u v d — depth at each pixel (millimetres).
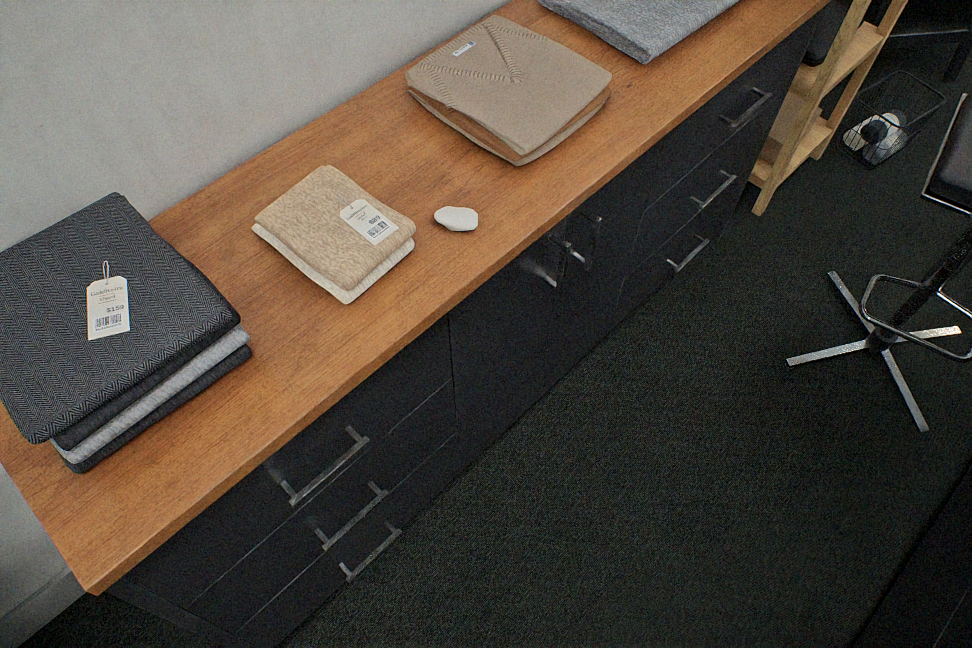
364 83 1337
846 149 2501
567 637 1633
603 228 1426
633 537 1759
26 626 1588
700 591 1690
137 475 908
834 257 2244
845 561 1731
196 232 1128
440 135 1252
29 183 981
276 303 1054
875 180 2427
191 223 1138
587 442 1896
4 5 828
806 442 1900
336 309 1049
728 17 1445
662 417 1937
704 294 2162
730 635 1638
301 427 972
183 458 921
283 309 1049
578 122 1245
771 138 2211
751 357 2042
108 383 826
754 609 1669
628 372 2013
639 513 1792
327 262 1008
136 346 852
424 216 1149
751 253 2250
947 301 1753
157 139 1086
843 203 2369
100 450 893
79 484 901
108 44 943
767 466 1863
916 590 1454
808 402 1965
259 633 1413
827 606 1674
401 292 1067
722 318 2115
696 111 1402
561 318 1588
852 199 2379
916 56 2794
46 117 943
